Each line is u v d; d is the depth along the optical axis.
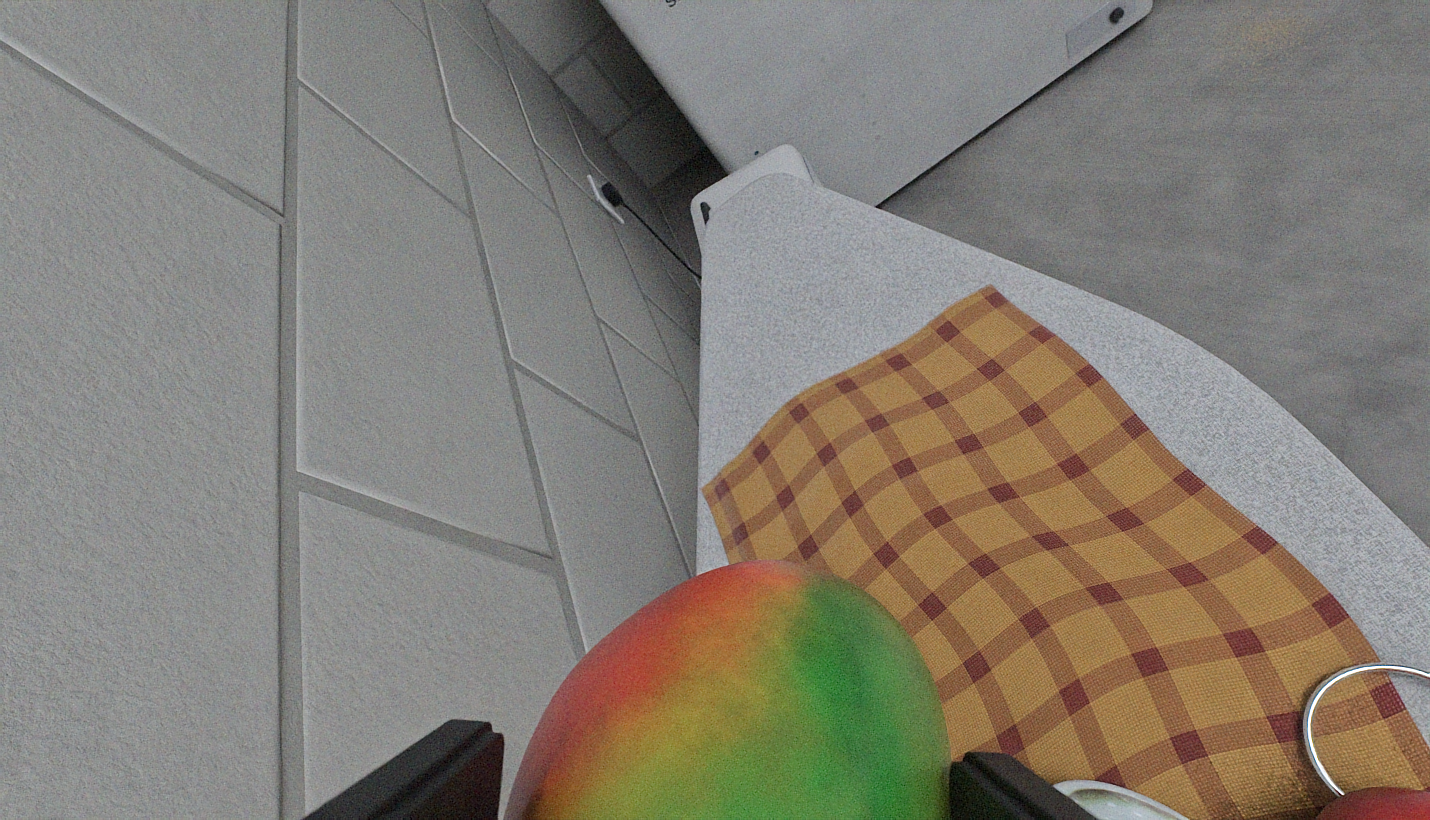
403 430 0.488
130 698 0.260
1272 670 0.340
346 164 0.632
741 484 0.527
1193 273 1.265
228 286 0.422
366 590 0.385
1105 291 1.332
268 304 0.443
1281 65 1.323
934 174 1.626
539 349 0.763
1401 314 1.088
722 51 1.221
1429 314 1.070
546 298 0.866
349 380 0.470
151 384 0.341
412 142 0.787
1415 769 0.302
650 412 0.953
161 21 0.514
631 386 0.948
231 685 0.294
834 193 0.594
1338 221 1.179
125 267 0.366
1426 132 1.161
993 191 1.532
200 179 0.454
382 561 0.406
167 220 0.410
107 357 0.329
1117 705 0.365
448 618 0.425
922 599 0.434
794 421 0.526
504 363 0.675
